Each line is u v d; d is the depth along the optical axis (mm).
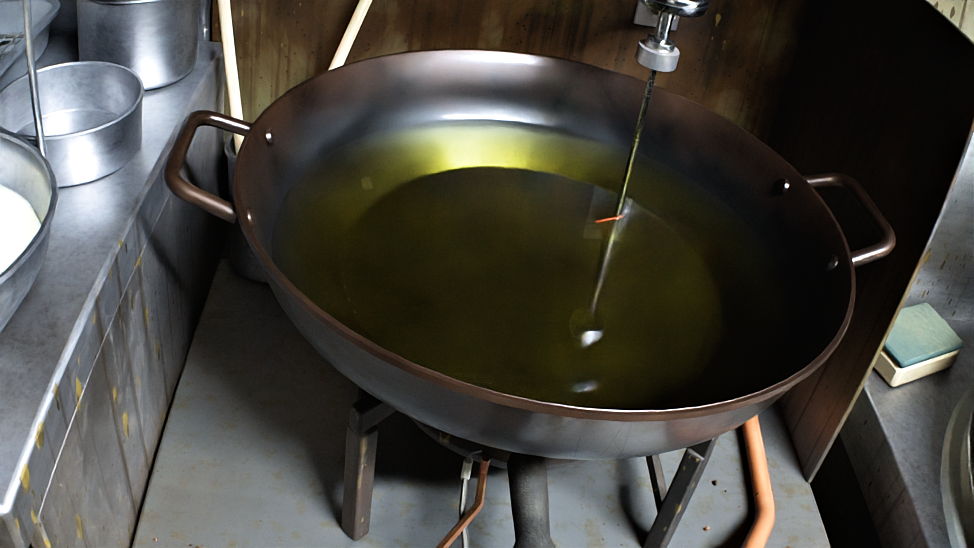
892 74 624
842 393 673
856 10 684
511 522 645
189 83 703
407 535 622
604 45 809
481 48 809
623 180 672
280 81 821
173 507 605
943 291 852
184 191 507
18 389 408
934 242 813
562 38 804
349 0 776
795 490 706
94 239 518
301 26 789
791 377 453
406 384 438
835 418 679
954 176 534
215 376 719
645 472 704
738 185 701
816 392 719
